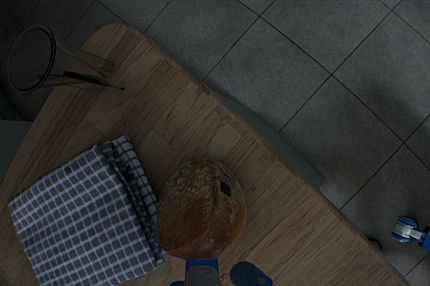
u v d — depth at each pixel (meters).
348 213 1.240
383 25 1.105
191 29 1.291
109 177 0.362
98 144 0.434
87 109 0.432
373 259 0.366
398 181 1.177
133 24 1.350
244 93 1.276
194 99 0.393
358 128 1.189
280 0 1.187
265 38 1.225
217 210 0.317
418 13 1.060
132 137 0.420
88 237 0.381
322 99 1.207
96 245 0.380
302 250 0.386
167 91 0.400
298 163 0.883
